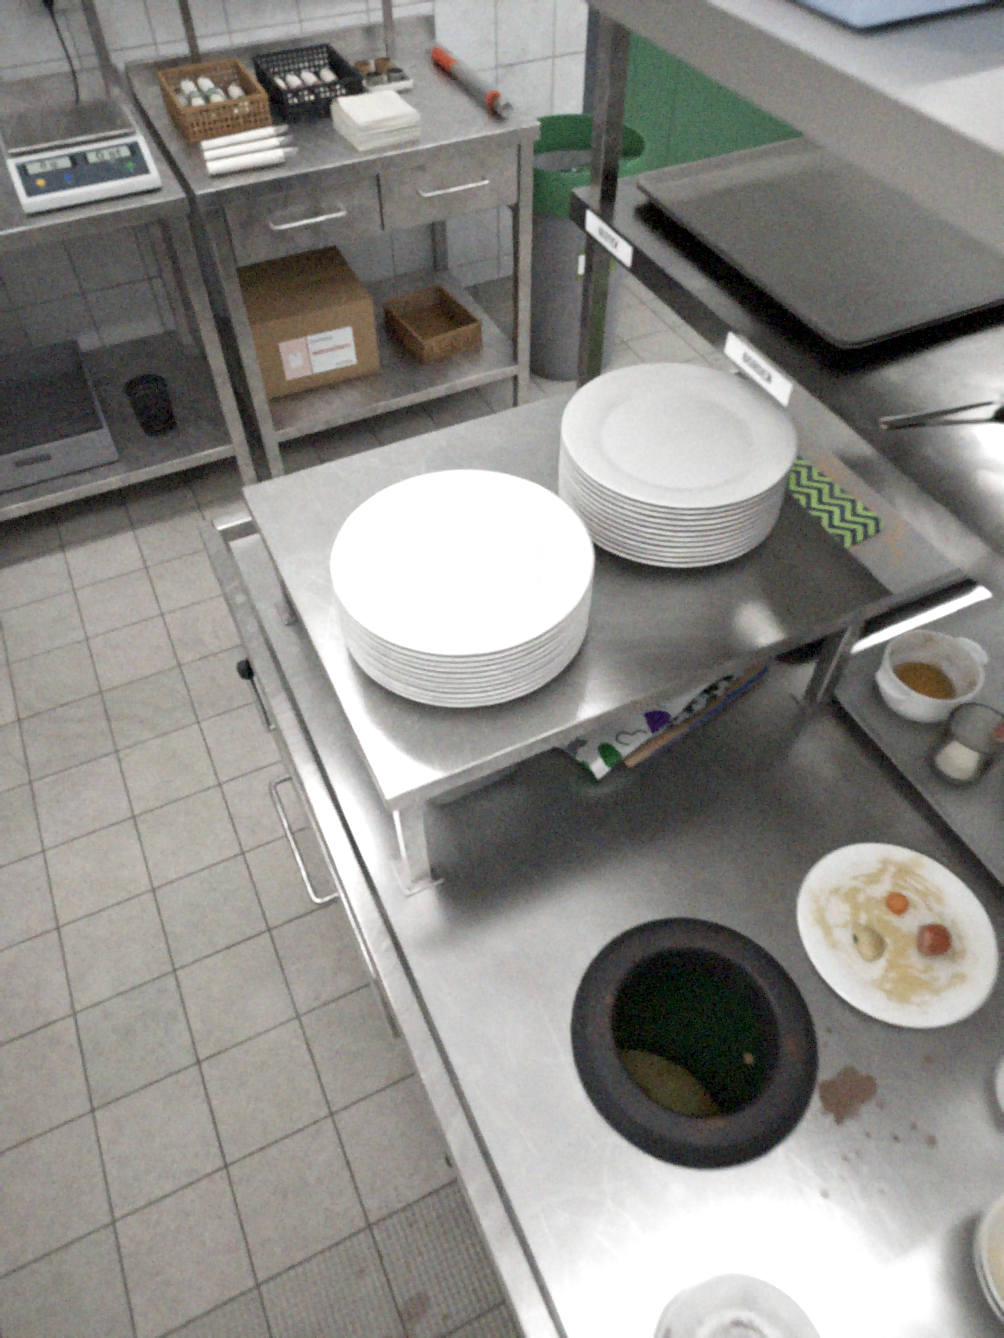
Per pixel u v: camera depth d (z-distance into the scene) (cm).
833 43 68.9
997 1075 90.9
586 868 107.2
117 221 206.1
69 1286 155.0
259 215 219.7
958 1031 95.4
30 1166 166.4
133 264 281.4
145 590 256.1
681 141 345.7
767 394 104.8
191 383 279.7
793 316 107.8
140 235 276.5
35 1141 169.0
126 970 188.9
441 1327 151.3
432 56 257.3
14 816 211.5
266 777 217.7
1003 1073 89.3
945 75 64.8
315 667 126.2
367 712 94.6
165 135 228.8
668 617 102.6
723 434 107.7
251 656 124.3
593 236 127.3
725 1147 86.7
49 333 285.0
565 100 304.1
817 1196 86.1
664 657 99.0
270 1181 164.7
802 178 127.7
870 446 92.8
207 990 186.2
